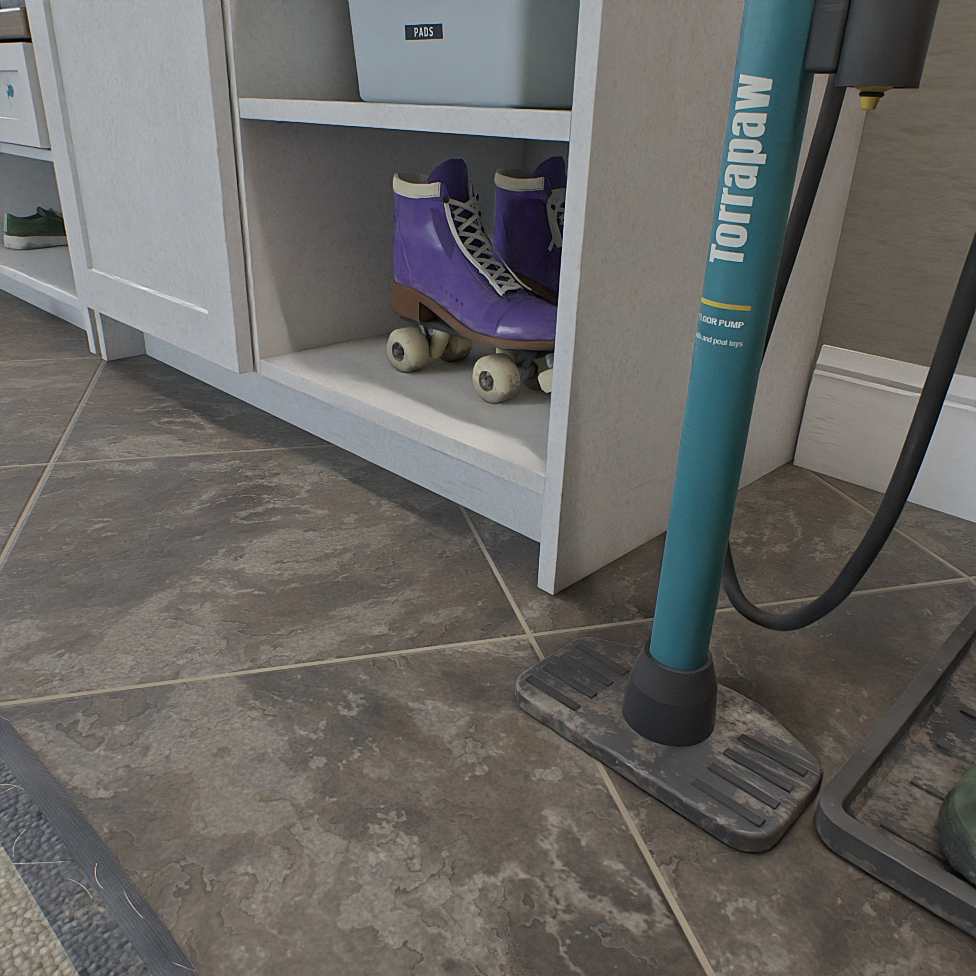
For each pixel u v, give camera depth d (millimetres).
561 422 620
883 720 521
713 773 485
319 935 398
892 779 498
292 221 884
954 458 830
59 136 1067
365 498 835
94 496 818
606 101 531
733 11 598
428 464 847
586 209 552
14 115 1180
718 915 415
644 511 748
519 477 670
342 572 703
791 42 353
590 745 510
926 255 810
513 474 674
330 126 880
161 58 851
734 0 595
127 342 1239
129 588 669
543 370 822
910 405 847
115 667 577
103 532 752
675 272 655
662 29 548
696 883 432
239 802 471
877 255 841
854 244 854
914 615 673
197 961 384
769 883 434
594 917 412
